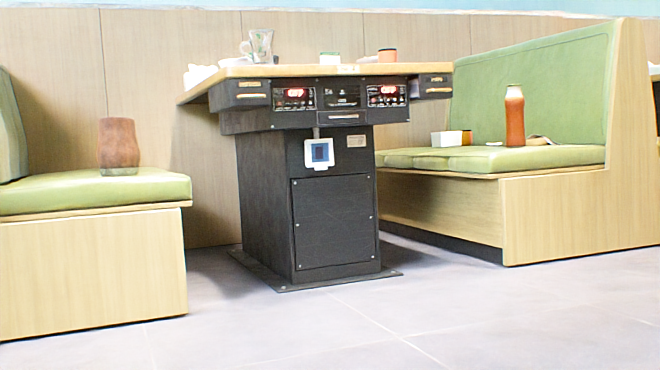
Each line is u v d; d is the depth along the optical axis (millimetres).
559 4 3929
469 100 3347
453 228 2611
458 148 2817
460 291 2017
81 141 2922
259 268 2512
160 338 1704
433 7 3536
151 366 1491
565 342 1493
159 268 1858
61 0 2877
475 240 2464
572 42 2643
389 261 2553
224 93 1951
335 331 1677
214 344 1627
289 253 2198
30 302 1742
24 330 1741
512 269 2285
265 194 2448
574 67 2621
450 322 1699
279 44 3221
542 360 1387
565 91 2661
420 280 2197
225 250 3035
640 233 2496
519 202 2288
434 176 2724
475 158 2349
